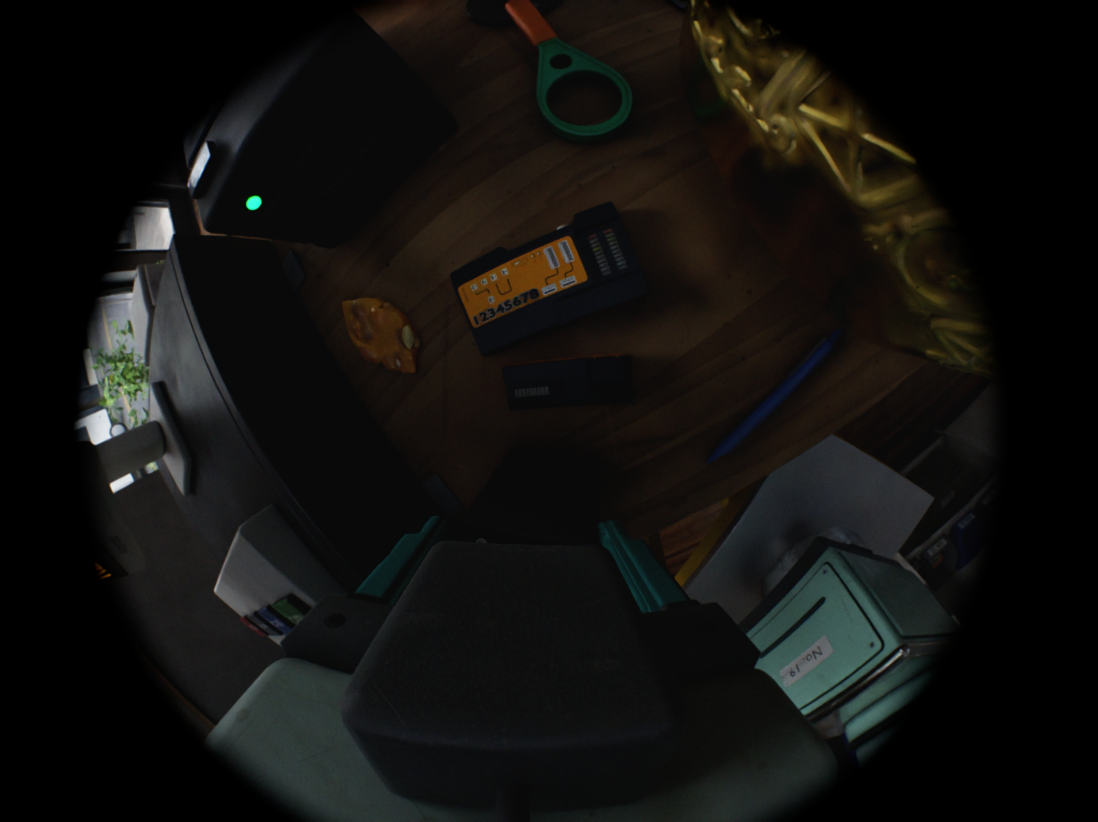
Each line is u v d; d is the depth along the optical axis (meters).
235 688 0.616
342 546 0.161
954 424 0.706
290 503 0.150
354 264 0.194
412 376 0.219
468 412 0.221
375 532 0.188
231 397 0.132
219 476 0.170
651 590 0.080
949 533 0.544
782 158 0.058
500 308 0.170
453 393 0.218
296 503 0.148
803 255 0.087
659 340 0.179
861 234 0.051
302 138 0.084
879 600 0.159
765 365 0.170
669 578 0.086
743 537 0.347
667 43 0.096
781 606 0.276
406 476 0.241
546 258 0.155
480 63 0.122
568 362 0.179
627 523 0.230
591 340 0.187
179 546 0.722
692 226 0.150
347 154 0.114
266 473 0.147
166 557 0.644
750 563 0.359
